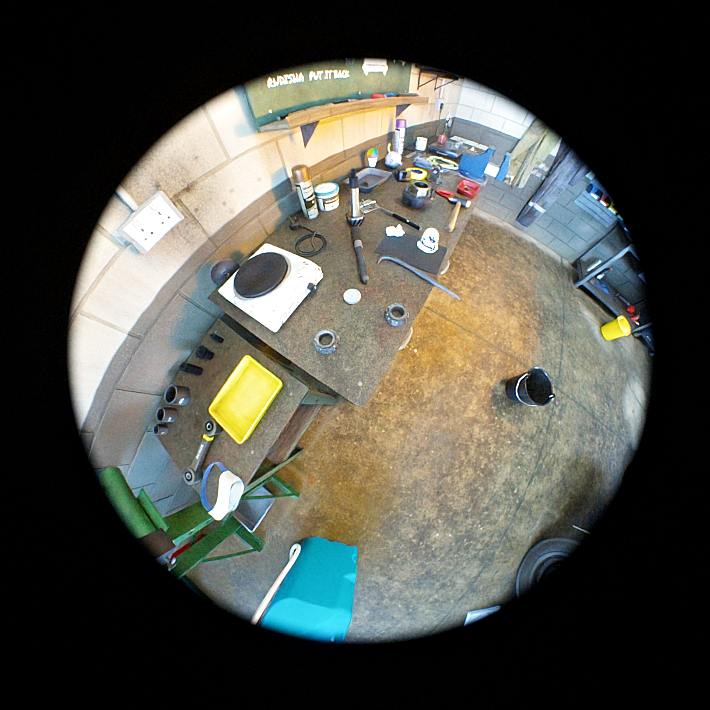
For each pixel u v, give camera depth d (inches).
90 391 10.29
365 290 20.38
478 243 71.09
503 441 44.73
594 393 46.67
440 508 39.84
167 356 19.14
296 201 24.90
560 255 70.75
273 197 21.16
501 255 68.80
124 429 15.26
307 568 26.41
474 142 52.03
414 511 40.01
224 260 18.08
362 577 33.55
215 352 22.63
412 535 37.66
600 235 47.68
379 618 27.79
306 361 17.77
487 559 32.81
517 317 58.05
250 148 14.01
